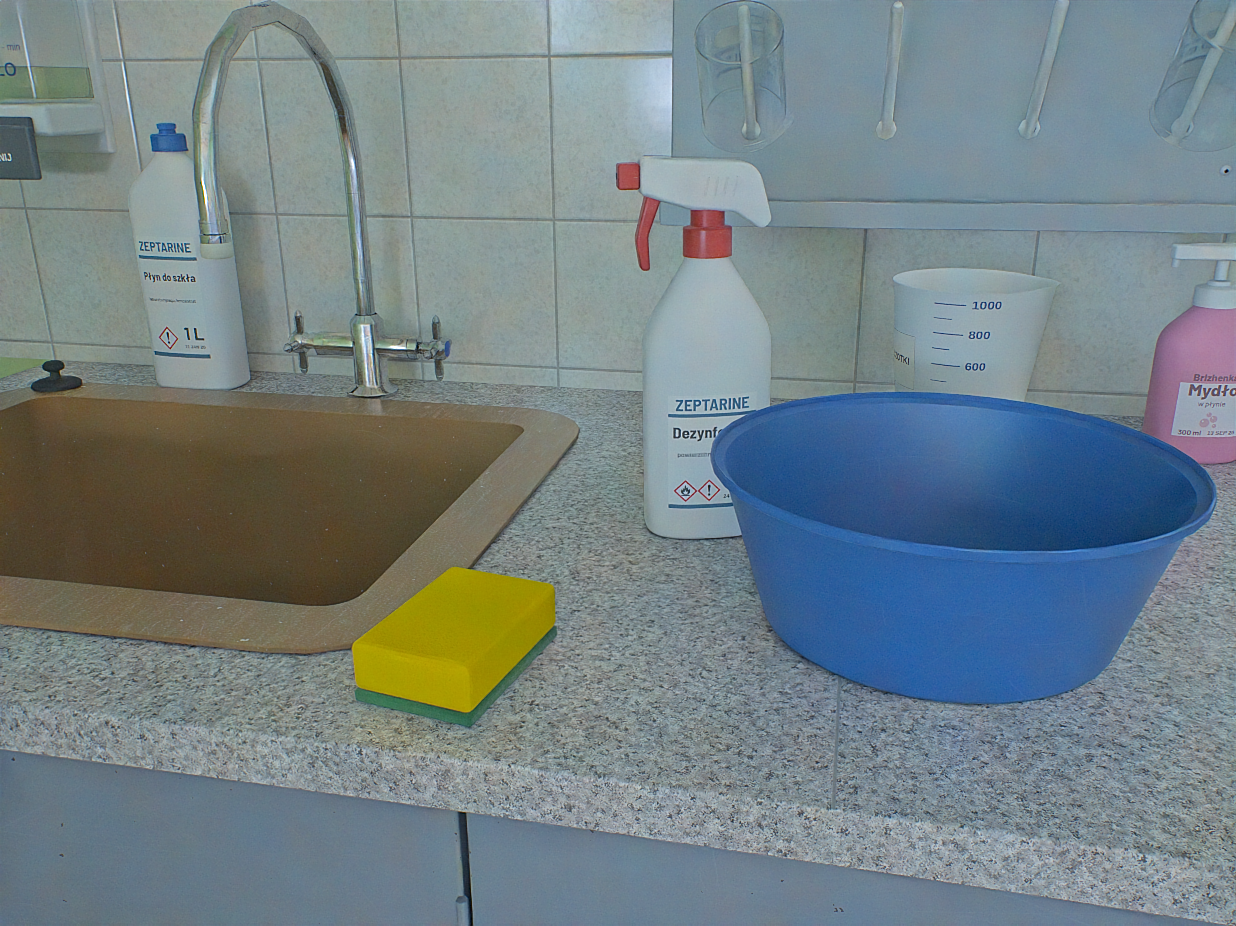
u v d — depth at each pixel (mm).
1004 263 975
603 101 1006
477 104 1033
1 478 1032
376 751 507
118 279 1185
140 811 581
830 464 702
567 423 970
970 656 514
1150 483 604
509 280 1085
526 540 736
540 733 517
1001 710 533
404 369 1144
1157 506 592
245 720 531
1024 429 681
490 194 1060
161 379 1110
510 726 523
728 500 723
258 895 582
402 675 527
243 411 1032
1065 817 456
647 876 520
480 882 545
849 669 550
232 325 1094
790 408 693
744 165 666
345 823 552
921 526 710
